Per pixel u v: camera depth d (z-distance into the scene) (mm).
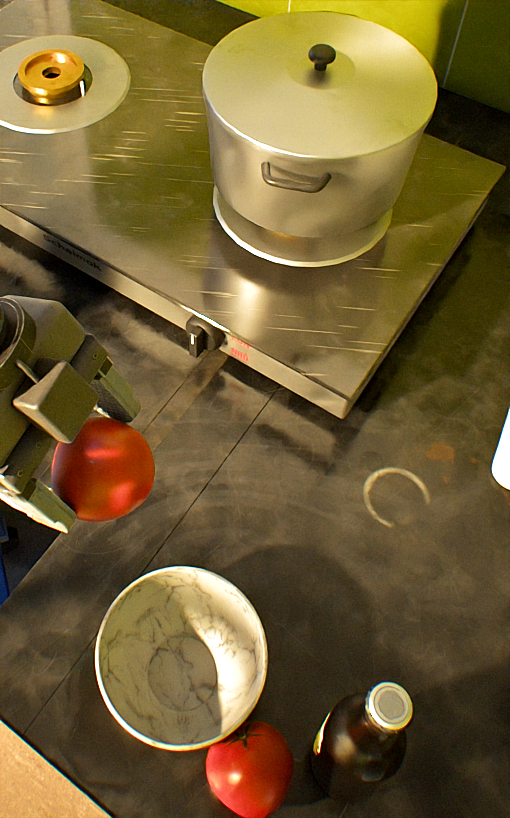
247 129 754
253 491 797
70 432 450
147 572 750
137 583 681
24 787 644
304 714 676
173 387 871
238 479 805
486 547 760
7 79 1067
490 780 645
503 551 757
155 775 650
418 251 877
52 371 445
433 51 1144
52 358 454
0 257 987
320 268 865
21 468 454
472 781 645
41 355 459
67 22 1146
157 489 800
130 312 934
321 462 815
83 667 700
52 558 759
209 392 867
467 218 906
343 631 716
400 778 647
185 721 660
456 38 1110
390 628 717
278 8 1253
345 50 809
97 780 649
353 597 734
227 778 603
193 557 758
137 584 682
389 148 740
